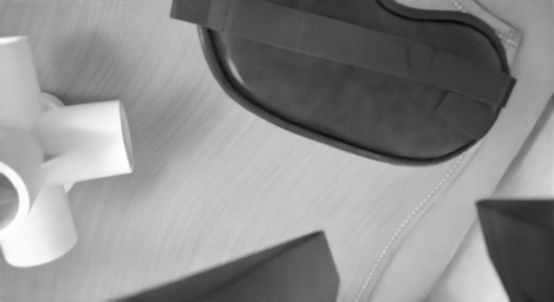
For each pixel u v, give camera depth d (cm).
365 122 25.7
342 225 29.1
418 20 25.2
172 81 23.2
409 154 27.6
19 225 14.5
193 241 26.6
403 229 30.5
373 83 24.9
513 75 29.2
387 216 29.8
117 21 21.5
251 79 23.0
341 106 24.9
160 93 23.2
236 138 25.2
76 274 25.3
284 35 22.5
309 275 6.7
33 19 20.4
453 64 25.8
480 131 27.9
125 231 25.2
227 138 25.1
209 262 27.4
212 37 22.4
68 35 21.1
